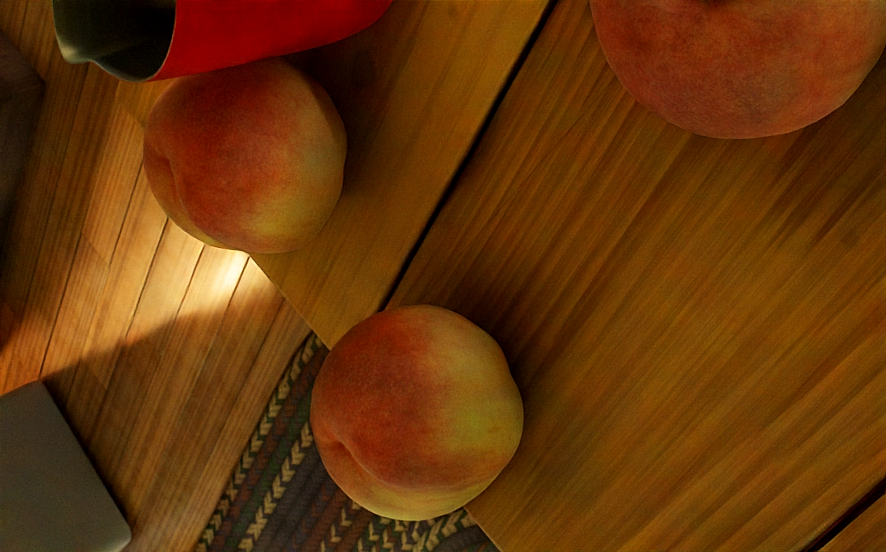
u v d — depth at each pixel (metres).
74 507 2.364
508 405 0.485
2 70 2.108
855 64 0.328
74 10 0.469
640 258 0.455
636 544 0.500
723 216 0.426
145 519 2.379
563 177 0.467
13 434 2.373
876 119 0.379
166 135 0.499
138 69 0.460
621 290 0.465
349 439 0.476
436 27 0.485
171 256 2.037
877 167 0.384
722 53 0.323
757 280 0.425
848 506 0.430
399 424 0.464
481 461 0.474
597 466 0.501
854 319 0.405
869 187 0.387
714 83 0.328
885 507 0.419
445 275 0.525
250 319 1.946
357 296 0.568
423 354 0.473
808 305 0.415
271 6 0.443
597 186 0.458
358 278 0.563
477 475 0.475
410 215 0.528
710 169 0.423
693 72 0.330
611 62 0.351
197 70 0.449
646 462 0.483
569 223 0.472
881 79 0.374
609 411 0.488
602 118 0.447
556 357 0.498
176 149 0.495
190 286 2.028
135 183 2.041
